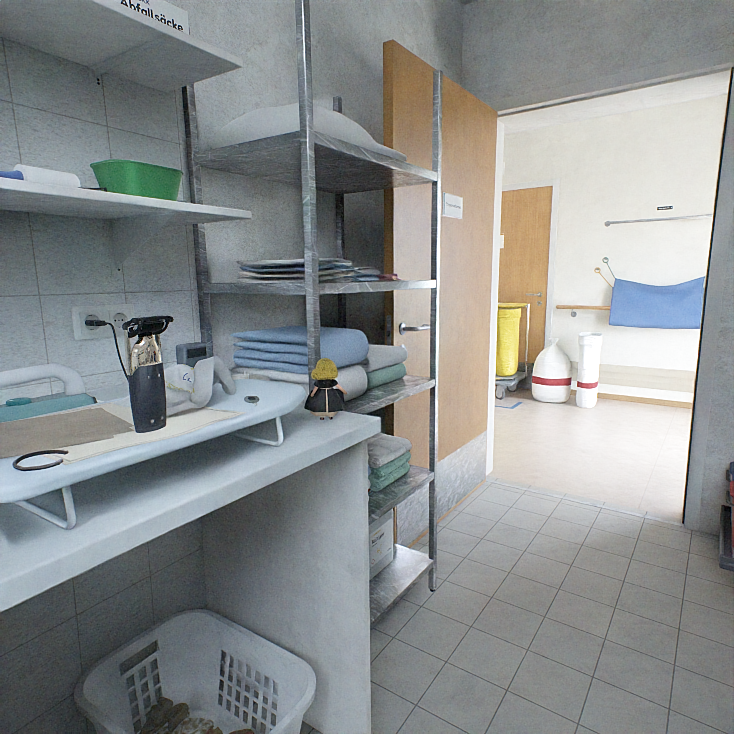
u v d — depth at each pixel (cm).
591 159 485.8
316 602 136.6
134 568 143.4
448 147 230.6
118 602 140.4
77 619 131.8
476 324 275.5
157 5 114.9
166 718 138.4
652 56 233.1
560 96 255.6
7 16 99.6
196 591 161.8
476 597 200.2
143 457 71.9
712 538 244.0
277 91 172.4
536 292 529.9
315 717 143.5
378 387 175.1
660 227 463.1
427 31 248.2
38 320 117.9
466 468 281.2
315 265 127.5
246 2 159.2
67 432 77.8
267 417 91.2
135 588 144.2
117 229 127.6
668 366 475.6
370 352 175.4
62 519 68.7
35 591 59.7
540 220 517.3
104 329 129.4
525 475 319.2
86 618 133.6
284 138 125.4
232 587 156.4
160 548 149.6
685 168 446.9
